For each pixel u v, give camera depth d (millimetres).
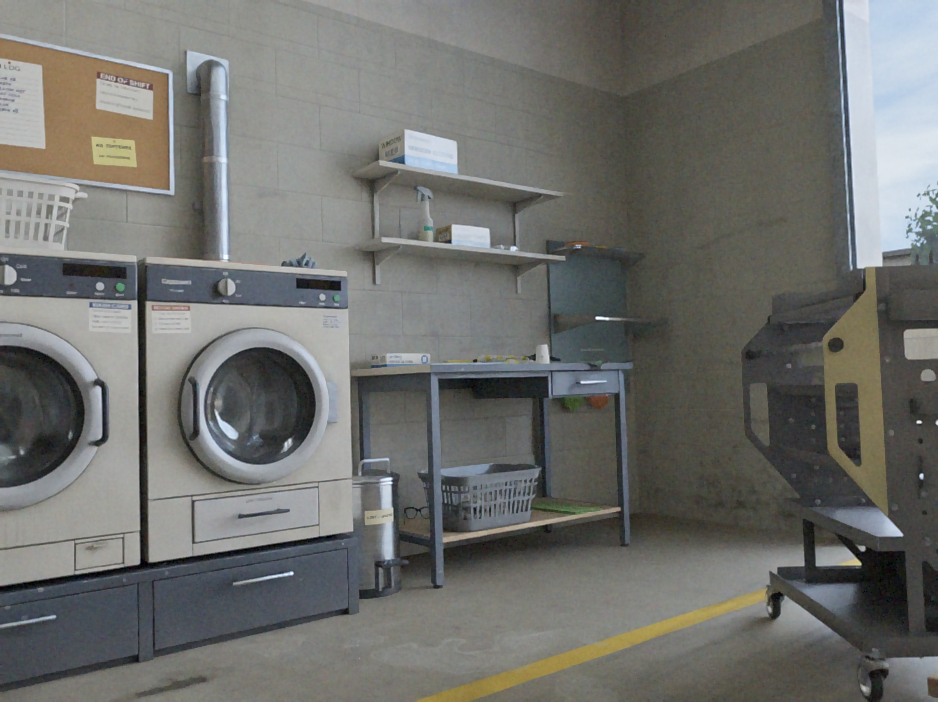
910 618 1864
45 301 2213
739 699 1916
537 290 4273
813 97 3852
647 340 4644
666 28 4545
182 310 2445
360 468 2980
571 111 4511
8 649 2107
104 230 2938
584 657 2242
